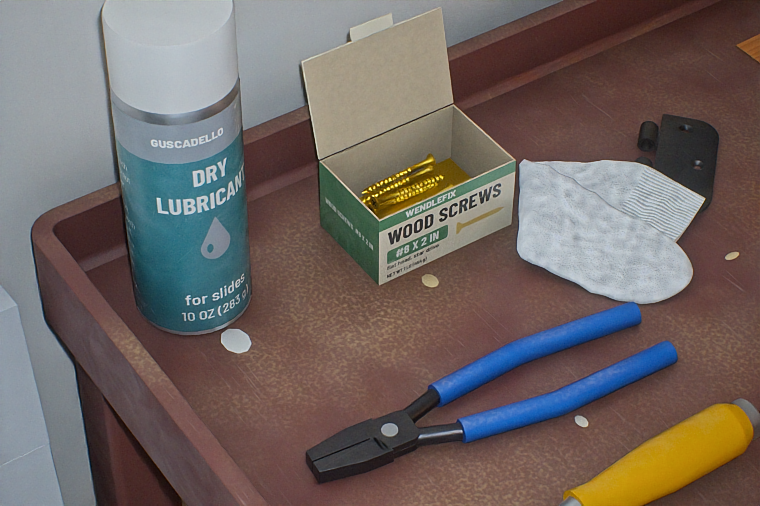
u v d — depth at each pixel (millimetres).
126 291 1028
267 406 965
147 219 947
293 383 977
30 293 1082
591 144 1126
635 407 966
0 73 972
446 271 1042
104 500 1153
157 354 993
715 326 1011
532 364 989
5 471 1089
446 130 1084
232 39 892
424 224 1024
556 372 985
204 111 899
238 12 1045
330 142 1035
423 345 999
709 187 1093
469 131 1069
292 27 1077
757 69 1183
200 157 916
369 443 932
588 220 1056
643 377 977
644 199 1074
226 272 979
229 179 940
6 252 1051
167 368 985
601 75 1177
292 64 1095
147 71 876
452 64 1127
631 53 1195
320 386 976
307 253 1052
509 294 1028
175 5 890
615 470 902
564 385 978
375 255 1021
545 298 1026
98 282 1034
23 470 1097
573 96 1161
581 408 965
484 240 1061
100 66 1009
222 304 992
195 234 949
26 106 996
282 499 919
